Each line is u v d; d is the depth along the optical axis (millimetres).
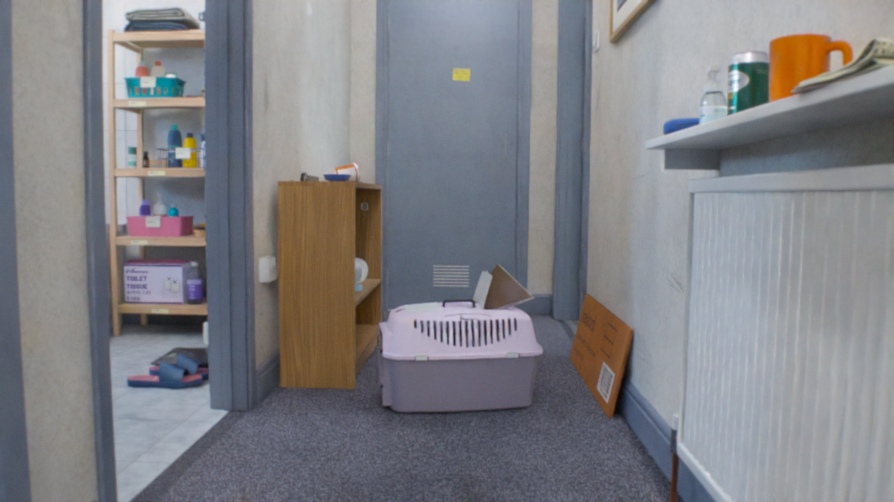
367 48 4000
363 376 2607
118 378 2510
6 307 968
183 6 3463
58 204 1127
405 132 4034
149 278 3288
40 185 1075
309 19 2940
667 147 1371
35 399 1065
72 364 1173
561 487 1616
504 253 4071
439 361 2126
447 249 4081
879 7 830
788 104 784
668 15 1752
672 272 1711
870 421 746
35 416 1064
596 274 2713
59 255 1132
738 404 1121
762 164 1186
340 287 2407
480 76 3992
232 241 2122
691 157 1391
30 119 1044
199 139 3516
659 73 1839
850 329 789
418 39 3987
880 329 733
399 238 4085
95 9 1201
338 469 1708
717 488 1192
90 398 1232
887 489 705
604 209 2571
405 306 2303
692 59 1564
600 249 2639
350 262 2399
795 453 920
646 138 1973
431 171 4047
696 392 1340
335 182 2378
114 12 3472
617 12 2305
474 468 1724
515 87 3990
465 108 4010
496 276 2331
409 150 4041
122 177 3542
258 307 2274
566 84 3757
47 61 1084
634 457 1799
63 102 1134
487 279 2252
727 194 1187
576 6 3721
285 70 2568
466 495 1564
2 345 959
